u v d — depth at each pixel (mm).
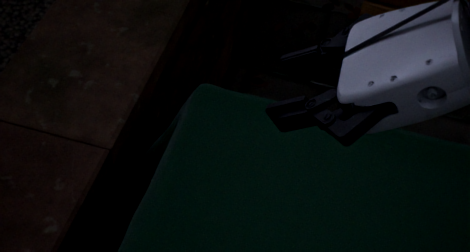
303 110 526
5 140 990
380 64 487
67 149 987
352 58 514
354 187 949
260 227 894
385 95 475
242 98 1040
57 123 1019
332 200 932
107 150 994
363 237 895
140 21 1189
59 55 1118
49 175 953
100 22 1180
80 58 1116
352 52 518
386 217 919
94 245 1134
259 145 989
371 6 1261
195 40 1499
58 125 1016
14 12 2266
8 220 900
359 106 519
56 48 1129
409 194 947
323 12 2364
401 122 491
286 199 928
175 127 1101
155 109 1345
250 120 1019
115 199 1202
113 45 1143
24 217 904
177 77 1418
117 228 1252
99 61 1115
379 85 475
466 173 976
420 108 475
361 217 916
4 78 1074
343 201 932
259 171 957
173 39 1200
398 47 487
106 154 991
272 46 2226
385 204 933
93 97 1059
